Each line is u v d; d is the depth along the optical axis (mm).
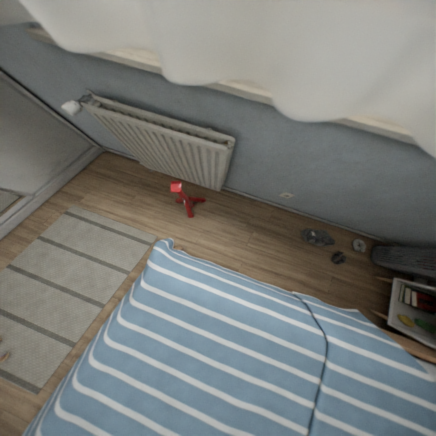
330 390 422
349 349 473
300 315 568
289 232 1163
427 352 641
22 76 688
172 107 547
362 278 1065
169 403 414
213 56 263
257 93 368
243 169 820
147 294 508
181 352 455
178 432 394
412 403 422
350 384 429
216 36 237
